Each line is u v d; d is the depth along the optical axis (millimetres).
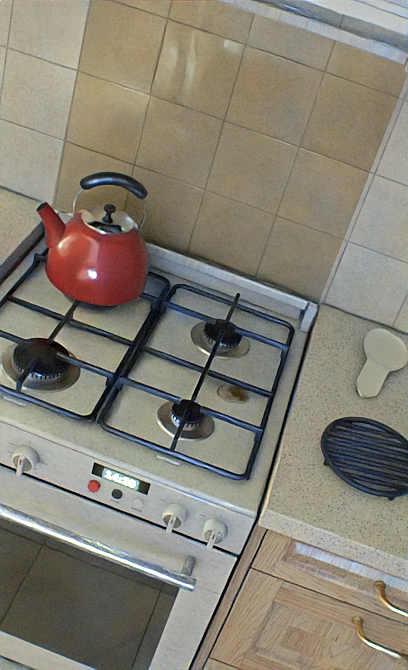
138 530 1406
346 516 1312
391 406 1563
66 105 1687
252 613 1485
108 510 1399
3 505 1387
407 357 1681
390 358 1678
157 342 1606
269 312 1782
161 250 1742
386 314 1763
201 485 1346
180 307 1642
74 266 1545
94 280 1547
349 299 1765
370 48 1449
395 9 987
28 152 1766
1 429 1367
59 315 1563
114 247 1543
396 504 1361
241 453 1427
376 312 1766
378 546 1279
